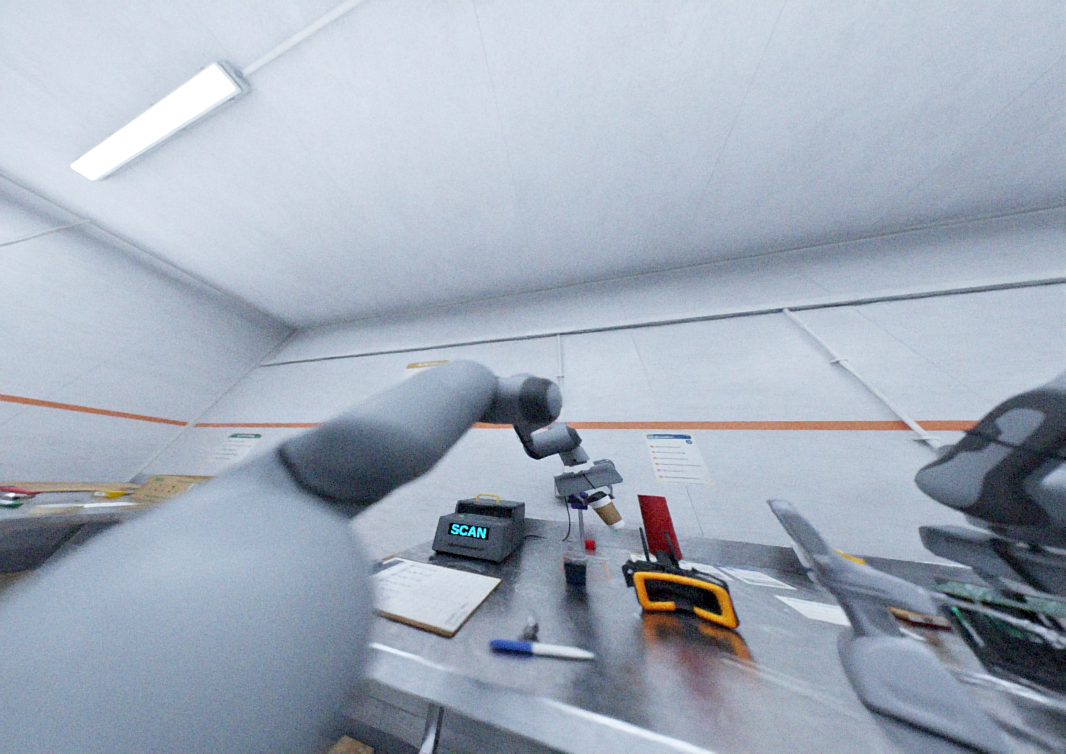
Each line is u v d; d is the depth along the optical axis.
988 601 0.348
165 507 0.129
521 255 1.837
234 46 0.990
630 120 1.121
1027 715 0.253
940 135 1.106
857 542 0.733
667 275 1.835
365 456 0.168
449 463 1.264
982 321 1.052
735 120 1.101
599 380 1.365
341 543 0.090
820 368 1.097
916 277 1.276
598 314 1.744
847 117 1.071
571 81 1.023
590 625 0.362
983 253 1.268
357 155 1.311
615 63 0.972
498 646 0.300
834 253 1.541
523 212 1.539
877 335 1.129
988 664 0.317
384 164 1.342
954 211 1.387
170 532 0.082
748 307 1.388
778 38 0.896
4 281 1.502
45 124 1.267
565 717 0.225
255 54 1.006
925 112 1.043
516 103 1.092
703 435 1.039
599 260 1.837
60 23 0.963
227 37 0.970
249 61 1.025
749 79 0.989
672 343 1.403
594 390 1.330
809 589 0.557
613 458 1.072
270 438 1.777
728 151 1.202
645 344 1.450
